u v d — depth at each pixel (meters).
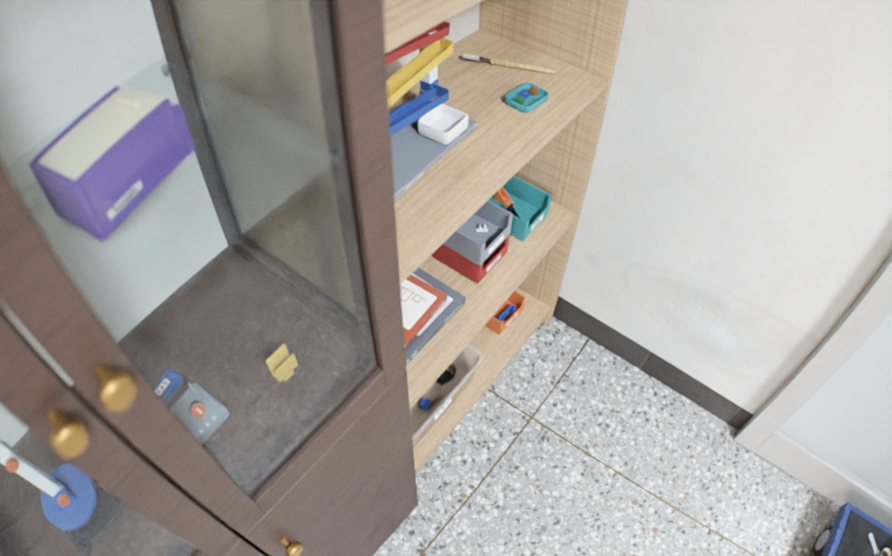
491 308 1.122
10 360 0.243
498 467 1.366
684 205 1.099
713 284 1.171
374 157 0.445
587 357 1.558
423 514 1.291
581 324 1.578
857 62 0.662
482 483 1.341
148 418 0.367
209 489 0.481
